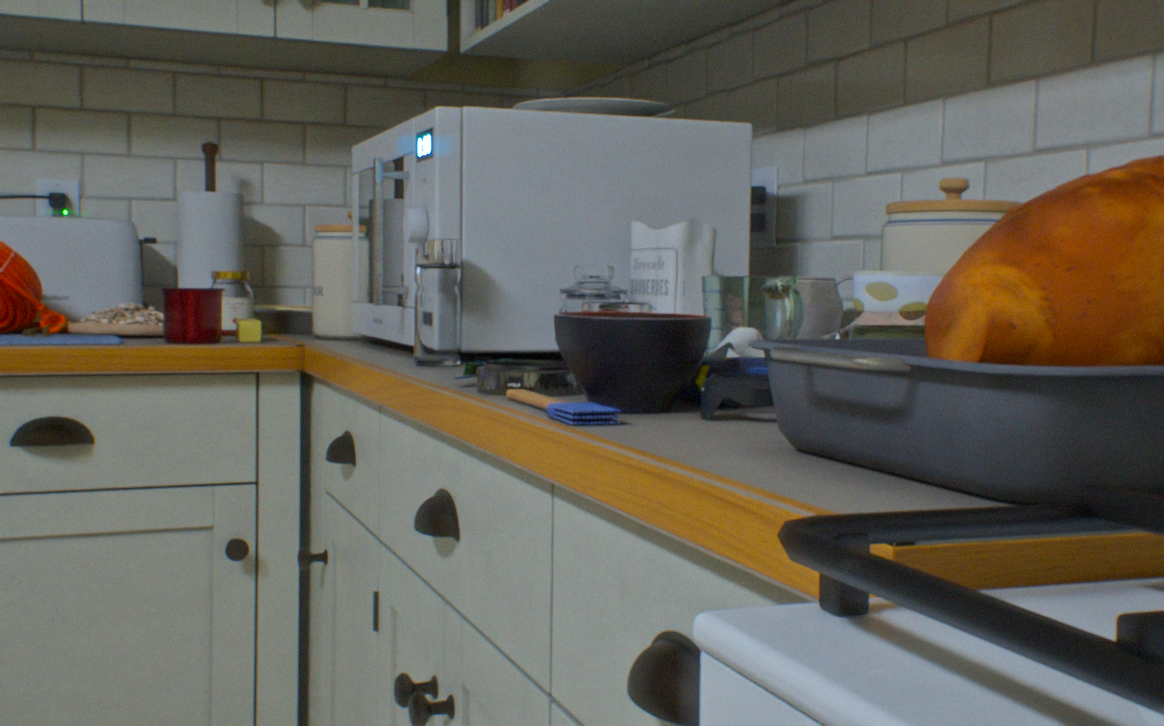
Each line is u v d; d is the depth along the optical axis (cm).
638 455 75.4
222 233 231.9
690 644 72.8
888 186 160.6
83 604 186.6
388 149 176.5
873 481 66.9
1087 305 65.2
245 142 247.7
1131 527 49.1
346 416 170.6
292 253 251.7
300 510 207.7
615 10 189.7
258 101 248.1
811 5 177.8
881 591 39.5
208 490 190.7
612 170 160.0
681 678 71.0
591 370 97.4
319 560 184.2
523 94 265.8
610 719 84.6
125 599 188.4
